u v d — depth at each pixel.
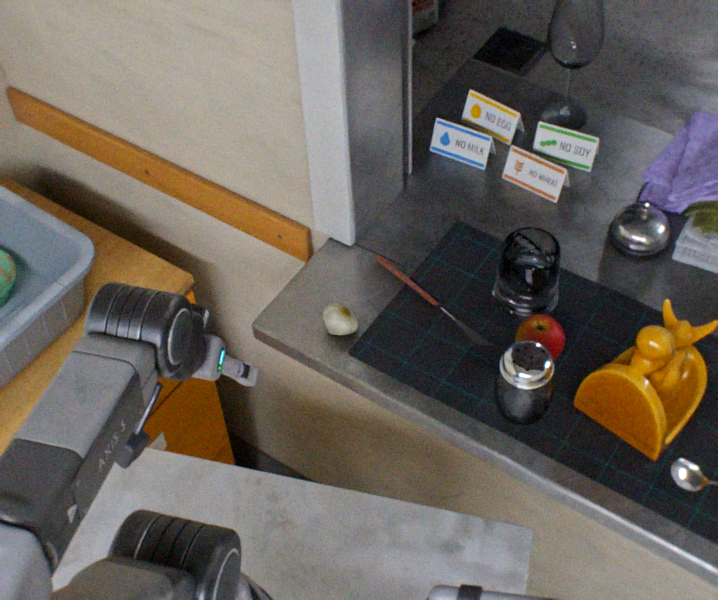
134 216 1.874
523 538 1.284
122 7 1.472
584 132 1.652
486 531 1.292
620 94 3.089
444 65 3.207
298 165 1.483
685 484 1.251
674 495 1.248
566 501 1.272
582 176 1.591
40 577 0.583
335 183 1.436
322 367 1.402
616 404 1.261
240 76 1.422
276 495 1.335
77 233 1.595
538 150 1.617
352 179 1.426
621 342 1.391
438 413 1.335
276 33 1.320
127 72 1.575
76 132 1.756
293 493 1.336
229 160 1.576
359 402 1.855
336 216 1.487
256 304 1.831
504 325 1.418
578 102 1.697
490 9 3.374
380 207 1.543
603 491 1.256
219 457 2.058
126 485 1.353
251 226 1.634
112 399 0.659
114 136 1.715
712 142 1.550
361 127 1.385
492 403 1.340
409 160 1.587
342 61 1.274
